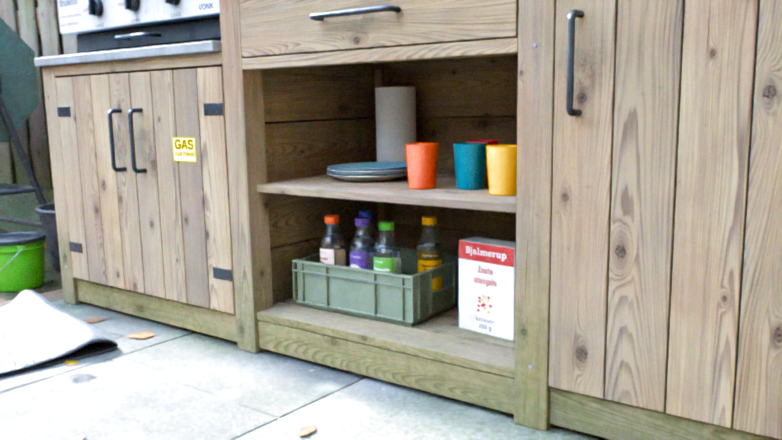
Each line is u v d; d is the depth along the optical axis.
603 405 1.347
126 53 2.006
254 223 1.849
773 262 1.130
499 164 1.523
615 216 1.270
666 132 1.199
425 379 1.586
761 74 1.104
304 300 1.907
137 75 2.020
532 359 1.409
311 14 1.563
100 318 2.228
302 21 1.634
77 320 2.040
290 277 1.999
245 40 1.750
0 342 1.975
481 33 1.374
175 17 1.924
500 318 1.630
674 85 1.181
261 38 1.717
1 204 3.991
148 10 1.986
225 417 1.513
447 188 1.683
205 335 2.053
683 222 1.203
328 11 1.586
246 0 1.729
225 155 1.851
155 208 2.057
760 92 1.108
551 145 1.325
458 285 1.881
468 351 1.553
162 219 2.045
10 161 3.861
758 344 1.160
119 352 1.925
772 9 1.083
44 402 1.611
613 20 1.224
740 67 1.120
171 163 1.985
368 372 1.683
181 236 2.004
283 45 1.679
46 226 2.841
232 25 1.772
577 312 1.337
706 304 1.199
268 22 1.697
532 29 1.314
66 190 2.324
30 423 1.505
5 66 3.160
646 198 1.234
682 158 1.189
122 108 2.083
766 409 1.166
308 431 1.430
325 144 2.060
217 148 1.865
